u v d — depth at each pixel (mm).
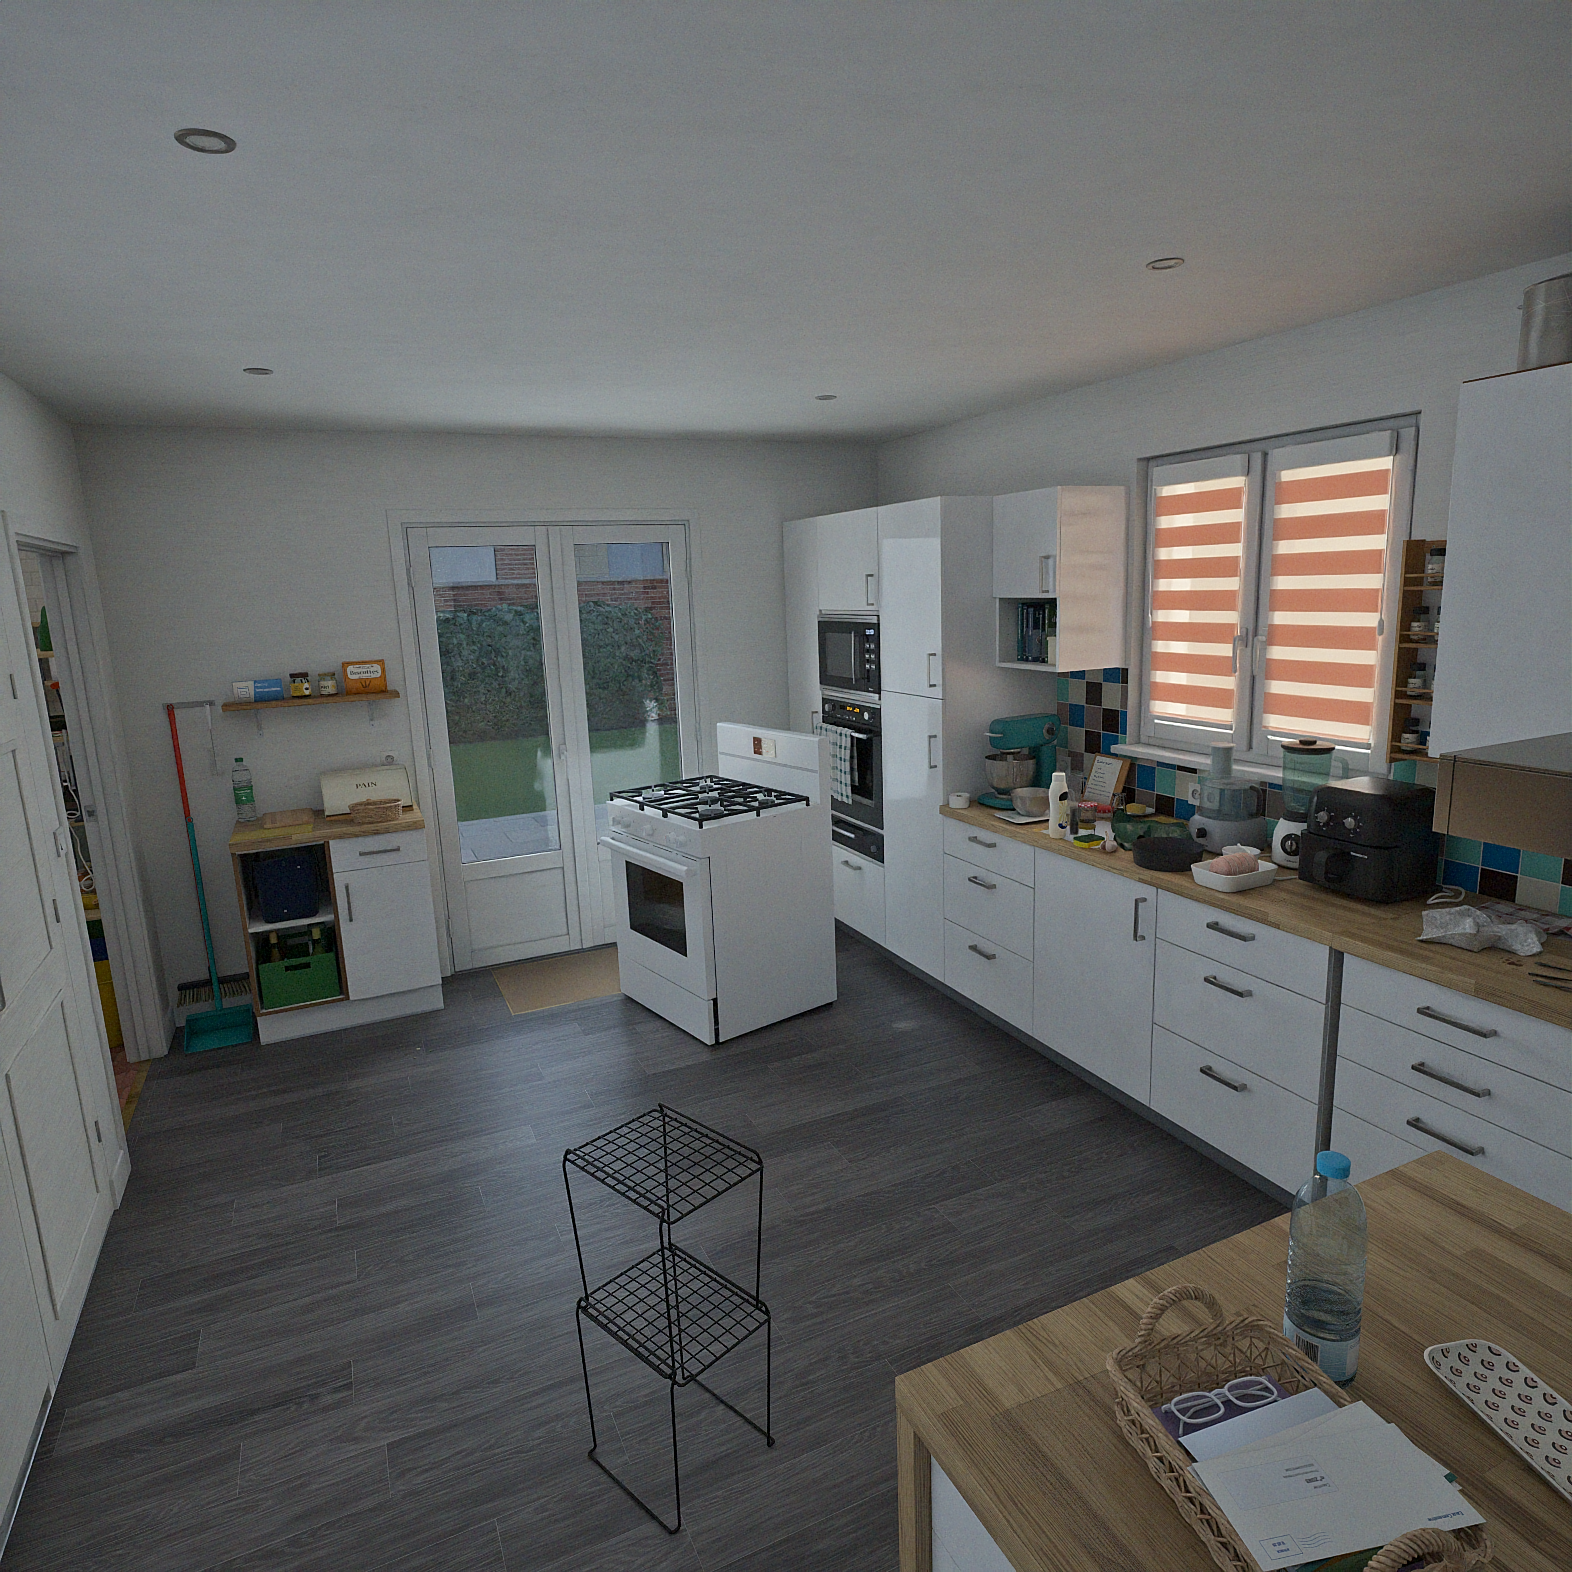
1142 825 3537
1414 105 1635
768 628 5387
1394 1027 2478
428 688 4702
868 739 4721
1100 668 3939
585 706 5032
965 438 4761
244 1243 2939
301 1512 2065
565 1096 3723
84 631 3827
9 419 3100
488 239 2090
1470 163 1885
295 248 2100
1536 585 2303
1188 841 3296
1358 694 3118
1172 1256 2733
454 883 4898
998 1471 1071
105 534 4078
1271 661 3389
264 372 3217
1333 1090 2723
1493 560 2380
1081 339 3196
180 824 4358
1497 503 2357
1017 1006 3897
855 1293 2638
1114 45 1412
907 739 4406
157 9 1241
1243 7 1328
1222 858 2981
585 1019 4384
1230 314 2950
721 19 1310
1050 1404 1154
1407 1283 1325
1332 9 1341
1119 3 1308
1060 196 1972
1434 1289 1312
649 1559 1937
